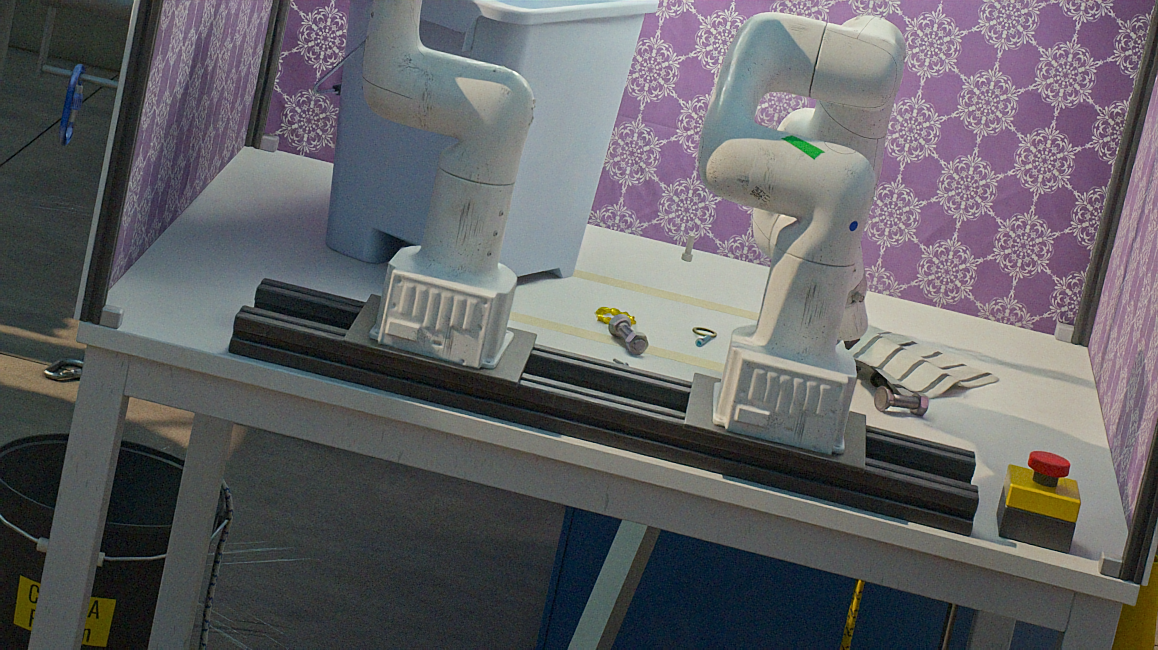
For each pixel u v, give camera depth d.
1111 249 3.884
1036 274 3.923
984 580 3.131
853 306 3.486
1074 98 3.881
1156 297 3.419
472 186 3.183
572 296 3.665
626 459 3.155
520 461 3.183
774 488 3.150
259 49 3.976
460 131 3.185
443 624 5.014
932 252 3.938
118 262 3.357
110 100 7.825
